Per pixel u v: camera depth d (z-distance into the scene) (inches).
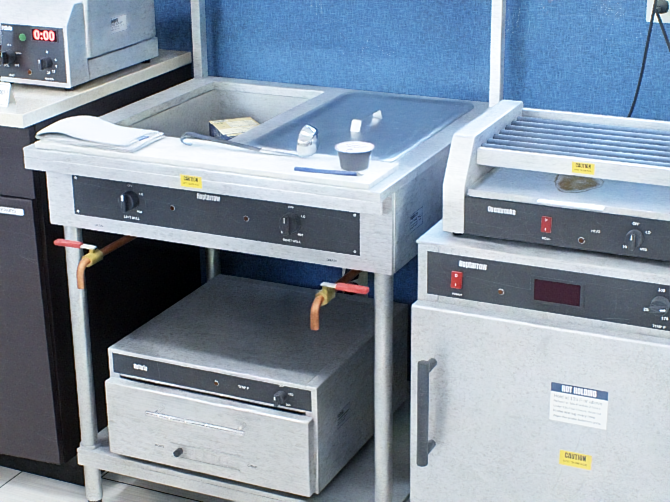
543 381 97.42
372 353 120.84
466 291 99.57
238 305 127.49
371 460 120.50
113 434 119.95
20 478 131.69
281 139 112.12
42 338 121.49
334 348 118.00
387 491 110.76
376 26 127.41
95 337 128.05
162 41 137.83
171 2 135.95
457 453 102.38
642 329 94.75
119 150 107.62
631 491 97.21
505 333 97.50
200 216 108.86
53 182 114.16
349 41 129.07
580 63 120.28
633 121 105.46
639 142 101.15
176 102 127.10
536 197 96.34
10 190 117.70
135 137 108.84
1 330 123.06
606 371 95.09
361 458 120.86
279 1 130.85
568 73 121.03
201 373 115.08
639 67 118.17
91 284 126.26
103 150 108.20
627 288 94.20
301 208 104.66
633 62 118.25
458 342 99.35
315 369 114.02
